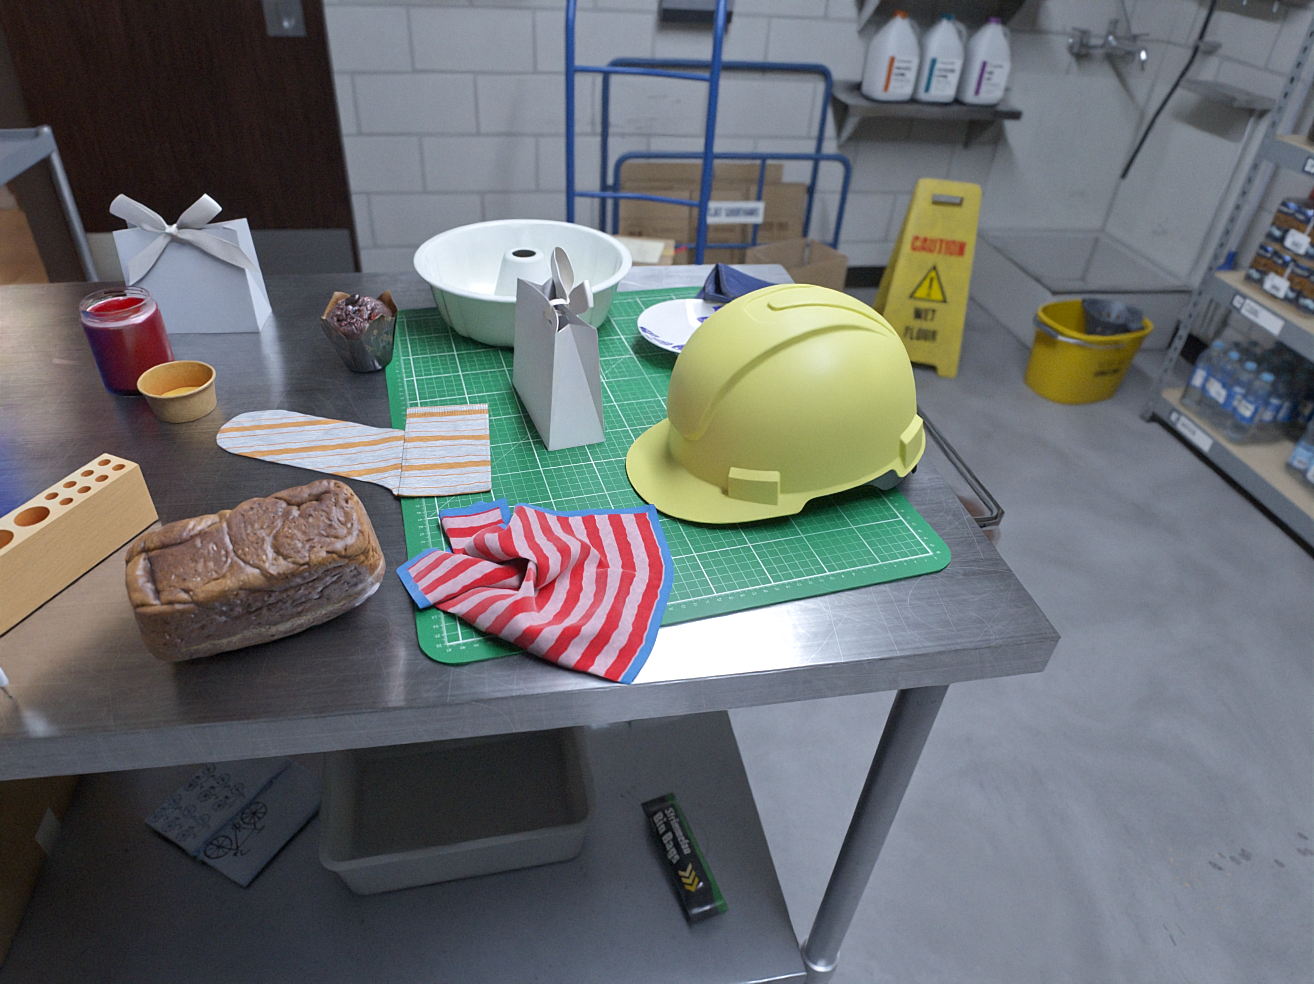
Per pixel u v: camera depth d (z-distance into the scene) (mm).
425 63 2711
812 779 1579
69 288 1065
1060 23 2977
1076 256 3523
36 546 603
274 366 927
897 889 1410
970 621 662
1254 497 2416
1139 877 1442
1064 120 3198
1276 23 2626
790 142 3080
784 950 1077
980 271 3394
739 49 2855
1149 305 3053
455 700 574
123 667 578
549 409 795
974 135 3118
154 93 2520
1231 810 1559
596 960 1055
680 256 3159
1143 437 2655
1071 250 3501
